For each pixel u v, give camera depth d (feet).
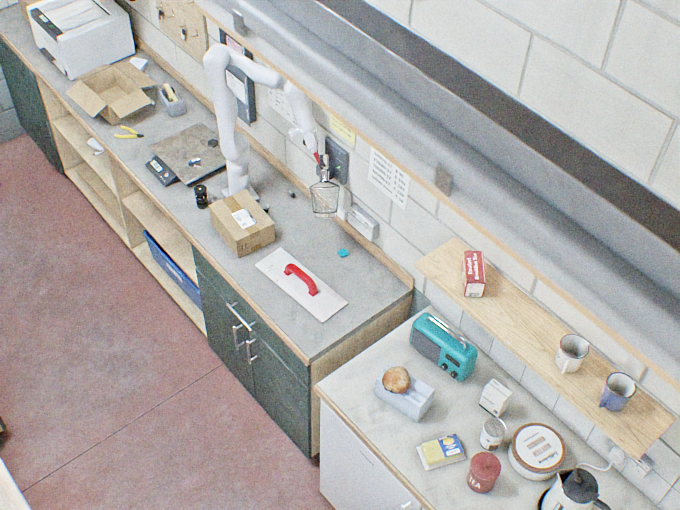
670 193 6.556
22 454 12.020
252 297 10.462
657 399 7.908
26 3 14.146
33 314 13.779
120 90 13.236
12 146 16.640
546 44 6.840
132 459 12.045
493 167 2.844
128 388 12.869
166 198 11.612
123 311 13.888
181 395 12.819
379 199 10.264
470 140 2.895
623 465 8.812
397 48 3.028
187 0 11.665
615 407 7.743
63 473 11.844
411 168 3.128
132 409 12.617
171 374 13.074
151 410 12.618
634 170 6.749
